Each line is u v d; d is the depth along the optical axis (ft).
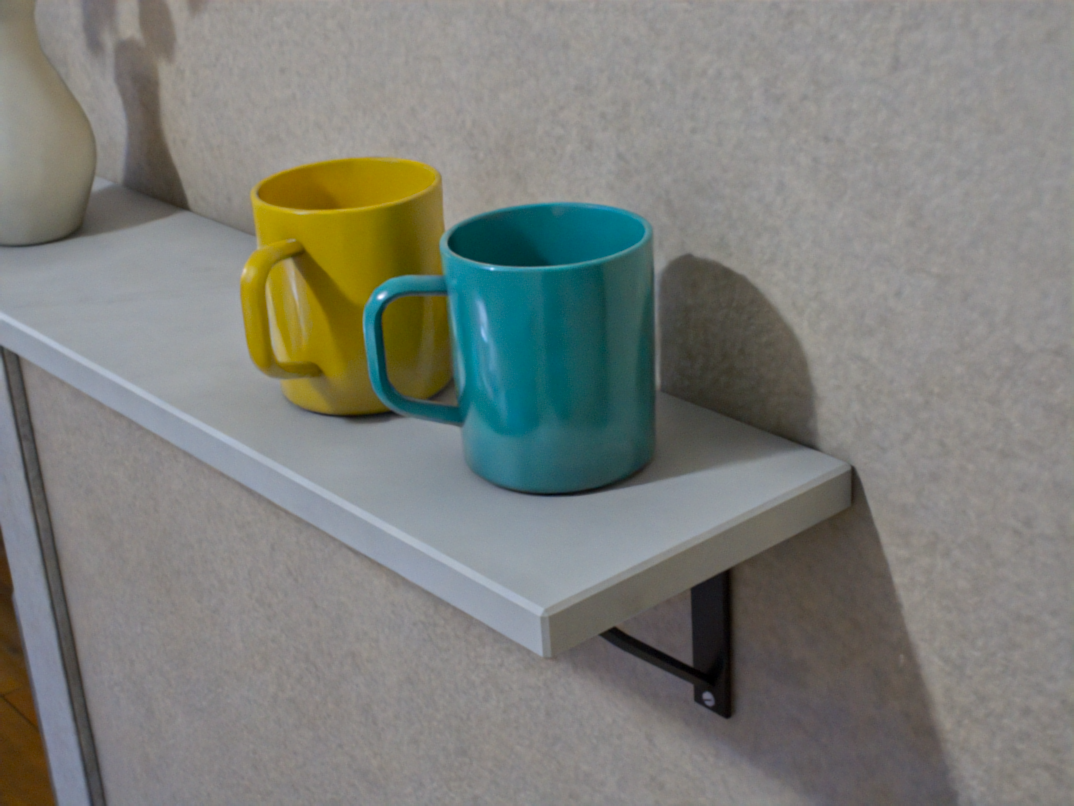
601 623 2.011
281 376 2.367
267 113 3.114
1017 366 1.999
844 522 2.296
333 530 2.267
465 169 2.705
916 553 2.212
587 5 2.374
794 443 2.305
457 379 2.222
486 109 2.618
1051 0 1.819
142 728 4.559
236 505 3.708
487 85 2.598
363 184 2.581
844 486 2.243
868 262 2.125
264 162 3.175
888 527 2.236
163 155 3.474
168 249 3.227
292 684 3.766
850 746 2.423
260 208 2.388
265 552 3.669
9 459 4.558
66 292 3.040
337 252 2.355
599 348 2.126
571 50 2.428
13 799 10.649
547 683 2.976
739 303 2.323
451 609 3.149
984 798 2.252
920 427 2.142
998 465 2.065
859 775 2.427
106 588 4.450
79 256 3.221
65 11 3.616
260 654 3.846
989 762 2.226
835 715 2.428
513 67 2.538
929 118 1.987
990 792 2.241
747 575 2.481
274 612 3.725
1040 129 1.877
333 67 2.904
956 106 1.953
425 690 3.316
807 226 2.185
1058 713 2.111
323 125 2.983
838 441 2.259
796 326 2.254
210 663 4.078
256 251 2.317
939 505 2.157
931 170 2.008
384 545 2.175
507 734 3.131
